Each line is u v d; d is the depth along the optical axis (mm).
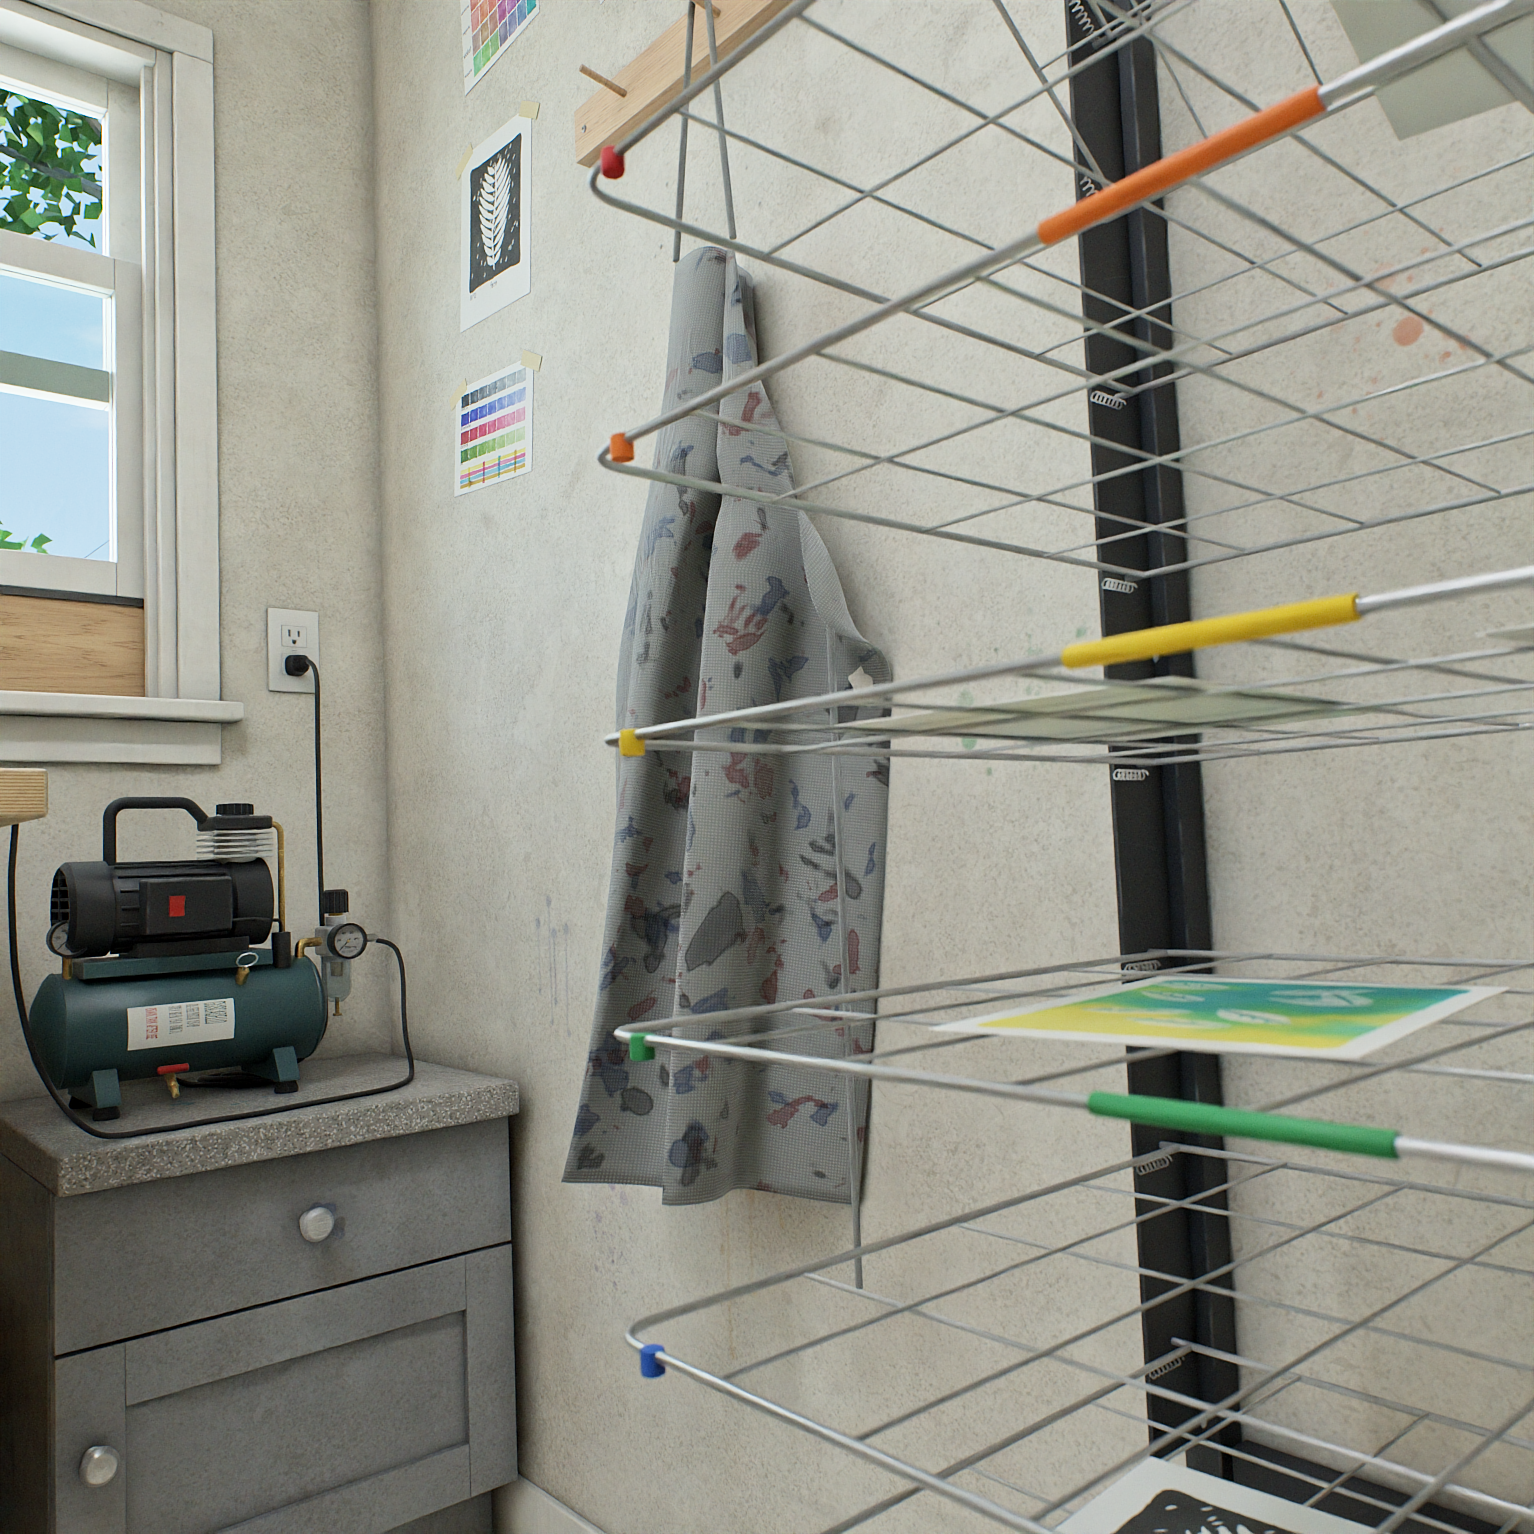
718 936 1044
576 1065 1424
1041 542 945
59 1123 1331
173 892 1385
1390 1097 747
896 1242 618
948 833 1011
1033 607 950
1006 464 971
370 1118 1361
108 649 1631
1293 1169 728
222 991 1433
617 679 1237
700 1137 1025
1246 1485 789
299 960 1521
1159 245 860
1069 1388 916
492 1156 1477
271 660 1723
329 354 1816
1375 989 539
